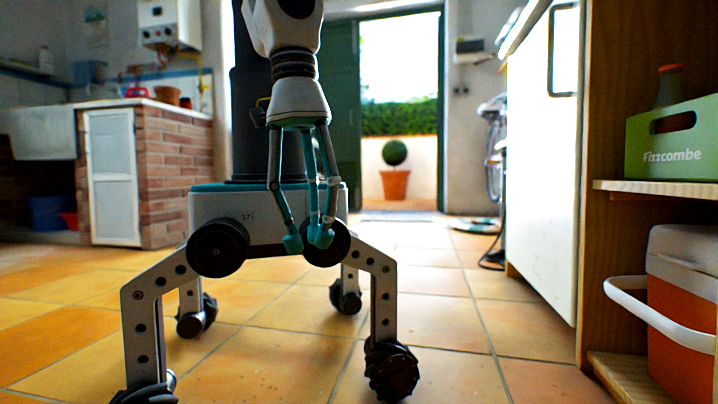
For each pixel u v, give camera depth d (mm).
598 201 597
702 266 419
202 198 520
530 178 904
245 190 541
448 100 2884
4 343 756
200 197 520
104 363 669
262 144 576
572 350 695
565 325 809
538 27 840
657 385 511
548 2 794
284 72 364
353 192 3401
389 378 529
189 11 2050
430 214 3028
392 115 5734
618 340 603
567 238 666
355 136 3348
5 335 794
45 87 2333
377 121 5827
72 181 2444
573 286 645
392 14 3127
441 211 3131
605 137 587
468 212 2905
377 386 523
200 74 2117
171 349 720
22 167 2146
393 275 578
